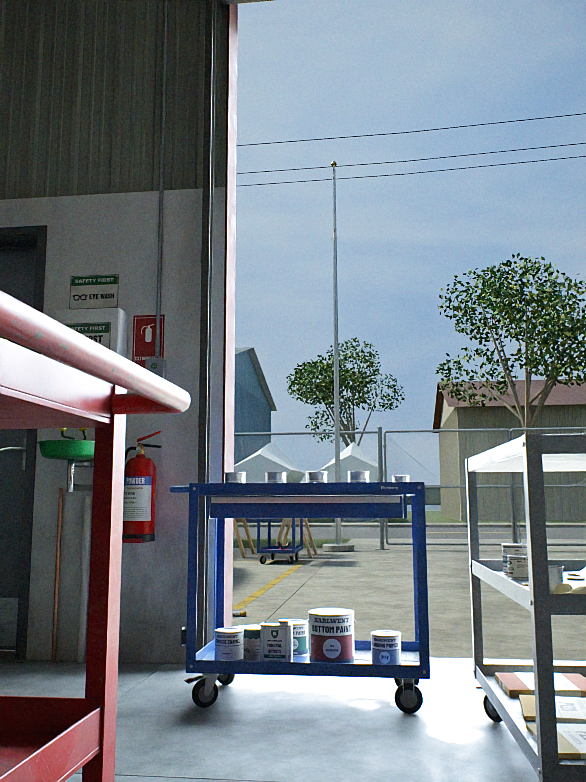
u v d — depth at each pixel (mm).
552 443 1686
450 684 2999
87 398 762
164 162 3836
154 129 3857
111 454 821
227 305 3665
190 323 3656
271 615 4877
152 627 3455
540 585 1639
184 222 3741
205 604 3382
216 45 3900
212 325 3640
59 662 3438
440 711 2613
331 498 2651
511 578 2300
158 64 3905
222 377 3594
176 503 3529
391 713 2590
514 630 4251
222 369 3600
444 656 3542
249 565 8686
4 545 3765
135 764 2094
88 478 3602
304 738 2319
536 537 1655
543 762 1584
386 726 2441
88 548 3513
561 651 3651
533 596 1637
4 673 3220
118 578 828
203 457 3424
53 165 3914
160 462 3569
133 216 3781
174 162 3825
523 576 2281
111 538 810
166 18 3908
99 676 818
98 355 549
